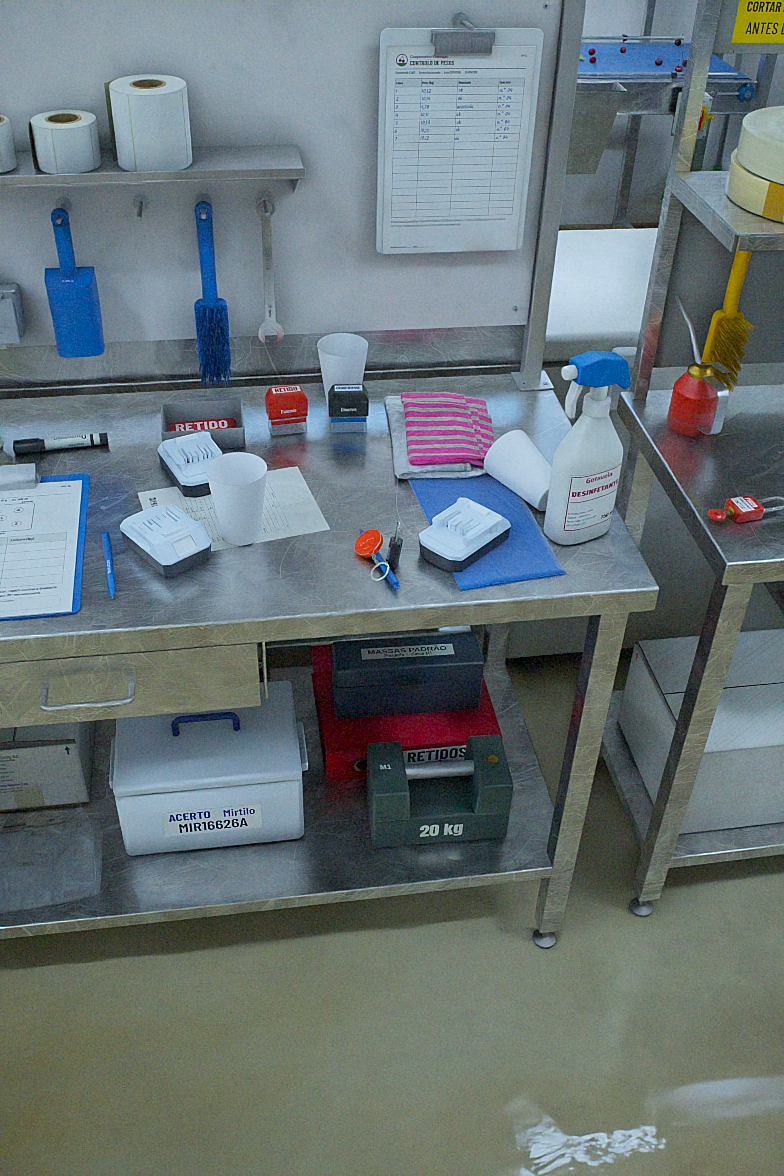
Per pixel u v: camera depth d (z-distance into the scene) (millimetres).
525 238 1739
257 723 1864
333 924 2039
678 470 1687
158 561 1435
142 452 1679
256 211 1621
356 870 1845
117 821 1908
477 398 1829
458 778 1915
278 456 1682
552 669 2594
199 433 1641
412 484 1631
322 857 1864
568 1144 1737
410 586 1448
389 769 1838
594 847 2195
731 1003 1937
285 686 1935
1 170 1463
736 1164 1718
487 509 1504
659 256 1698
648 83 3480
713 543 1548
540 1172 1702
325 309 1762
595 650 1551
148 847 1841
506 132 1605
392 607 1414
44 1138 1717
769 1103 1797
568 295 2194
